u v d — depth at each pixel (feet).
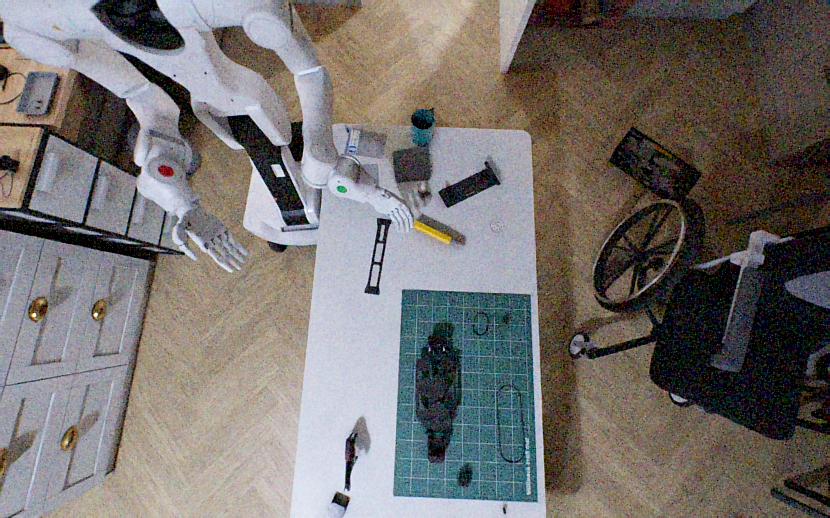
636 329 5.406
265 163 3.549
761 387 3.405
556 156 6.038
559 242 5.705
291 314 5.441
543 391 5.206
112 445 4.931
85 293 4.332
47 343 3.918
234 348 5.327
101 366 4.601
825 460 5.014
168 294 5.502
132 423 5.094
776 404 3.380
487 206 3.276
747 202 5.865
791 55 5.591
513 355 2.975
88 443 4.481
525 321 3.037
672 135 6.132
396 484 2.760
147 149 2.147
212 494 4.898
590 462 5.000
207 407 5.144
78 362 4.276
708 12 6.555
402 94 6.294
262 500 4.883
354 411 2.884
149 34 1.943
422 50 6.498
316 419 2.870
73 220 3.754
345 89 6.313
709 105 6.264
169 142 2.281
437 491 2.750
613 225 5.770
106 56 2.259
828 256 2.640
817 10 5.251
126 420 5.102
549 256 5.653
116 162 5.989
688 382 3.444
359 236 3.209
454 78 6.370
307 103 2.624
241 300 5.485
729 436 5.080
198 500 4.881
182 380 5.225
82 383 4.340
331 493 2.753
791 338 3.515
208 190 5.883
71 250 4.130
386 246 3.190
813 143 5.231
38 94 3.512
